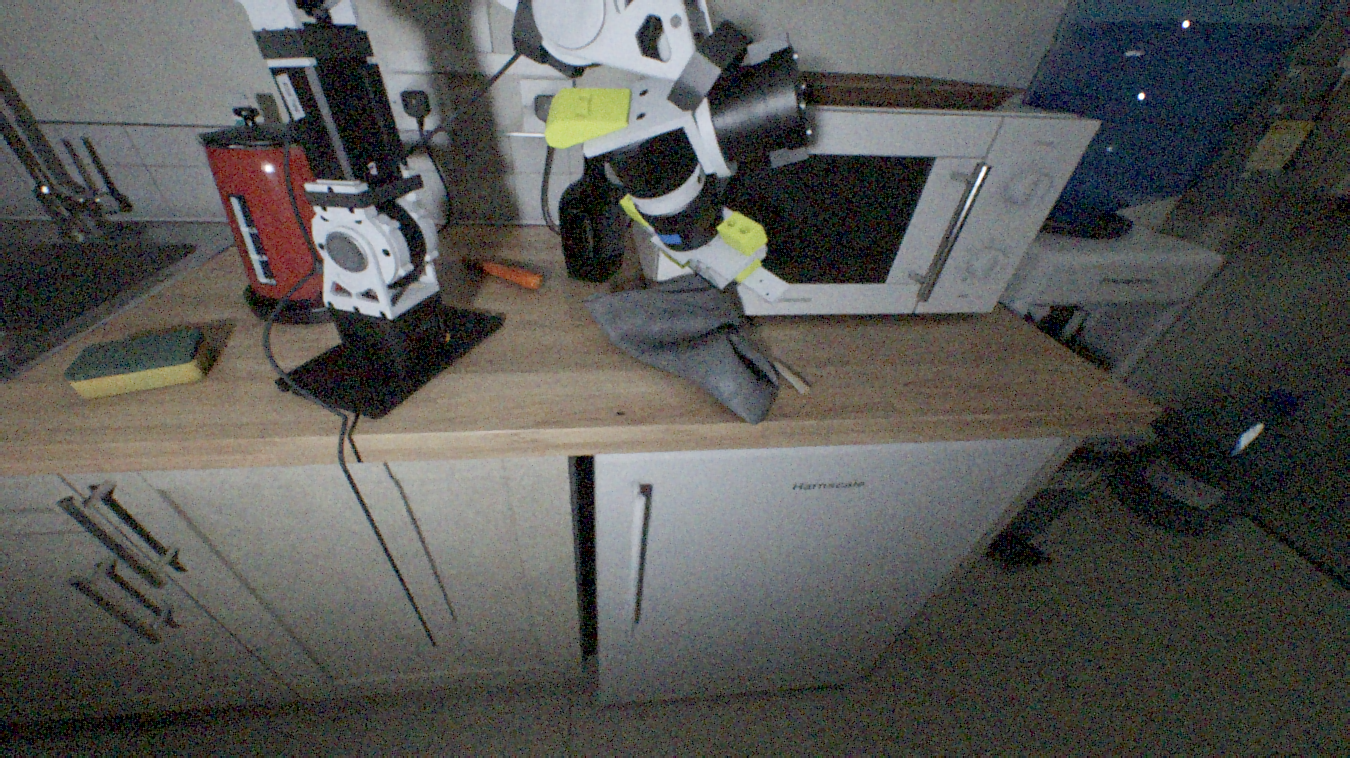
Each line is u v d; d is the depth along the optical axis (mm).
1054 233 807
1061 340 970
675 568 675
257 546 605
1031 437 530
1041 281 749
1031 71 863
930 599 861
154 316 602
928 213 568
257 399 478
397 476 537
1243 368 1408
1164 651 1170
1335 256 1182
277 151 509
